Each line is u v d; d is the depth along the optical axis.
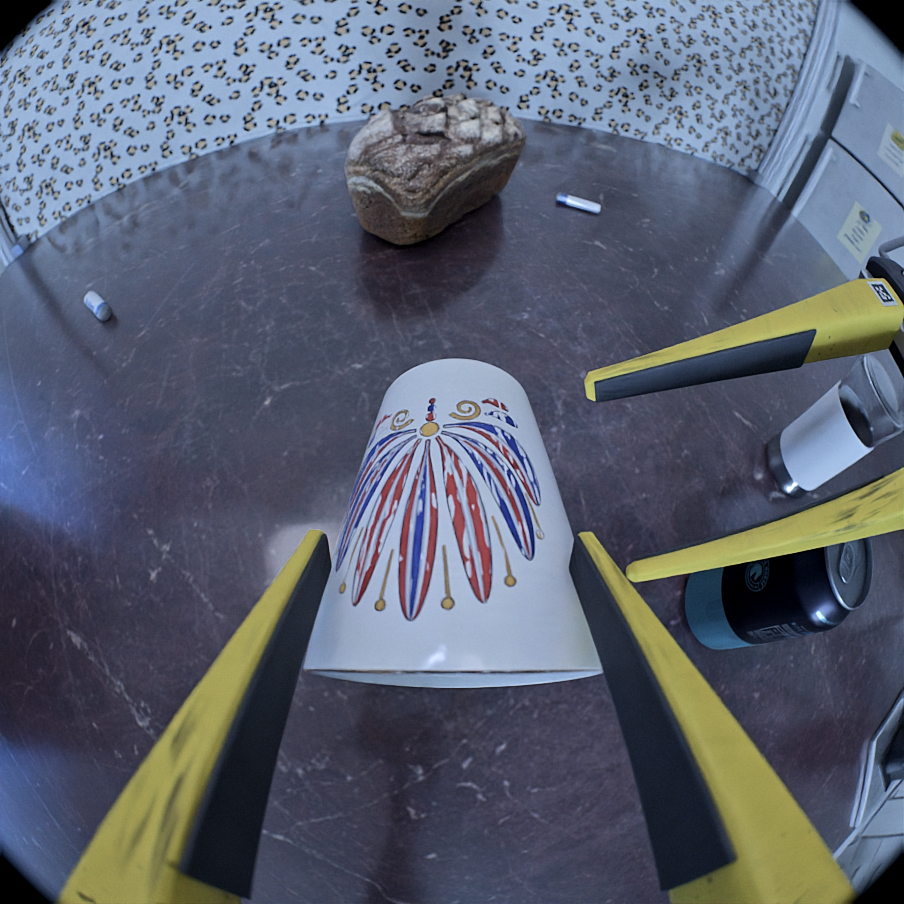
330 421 0.224
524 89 0.433
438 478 0.103
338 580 0.097
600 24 0.308
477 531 0.093
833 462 0.181
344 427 0.224
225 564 0.185
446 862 0.126
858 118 0.267
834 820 0.095
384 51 0.339
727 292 0.324
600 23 0.306
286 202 0.322
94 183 0.334
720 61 0.325
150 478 0.199
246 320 0.253
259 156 0.377
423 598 0.082
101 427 0.208
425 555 0.089
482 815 0.141
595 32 0.324
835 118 0.378
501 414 0.122
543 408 0.240
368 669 0.074
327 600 0.096
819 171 0.488
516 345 0.259
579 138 0.463
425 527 0.094
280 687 0.057
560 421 0.237
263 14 0.228
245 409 0.223
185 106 0.310
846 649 0.177
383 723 0.160
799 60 0.233
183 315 0.253
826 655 0.177
